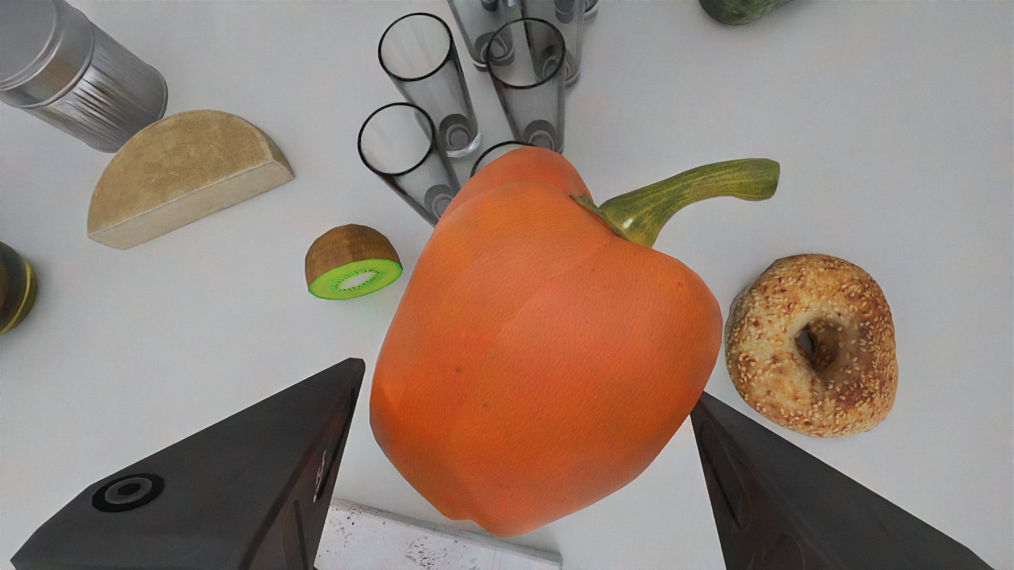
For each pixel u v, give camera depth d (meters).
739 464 0.097
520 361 0.091
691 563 0.266
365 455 0.305
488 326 0.092
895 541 0.077
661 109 0.323
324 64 0.370
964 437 0.260
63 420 0.340
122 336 0.347
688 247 0.302
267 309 0.335
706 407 0.115
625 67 0.333
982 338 0.268
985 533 0.250
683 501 0.273
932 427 0.263
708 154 0.312
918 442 0.263
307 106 0.365
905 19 0.312
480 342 0.093
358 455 0.305
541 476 0.093
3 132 0.403
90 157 0.385
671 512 0.273
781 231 0.296
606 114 0.328
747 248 0.297
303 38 0.378
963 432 0.261
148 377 0.338
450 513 0.113
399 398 0.098
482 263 0.091
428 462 0.101
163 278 0.352
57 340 0.354
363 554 0.275
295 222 0.346
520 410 0.091
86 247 0.368
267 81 0.375
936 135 0.294
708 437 0.112
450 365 0.095
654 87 0.327
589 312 0.087
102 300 0.356
